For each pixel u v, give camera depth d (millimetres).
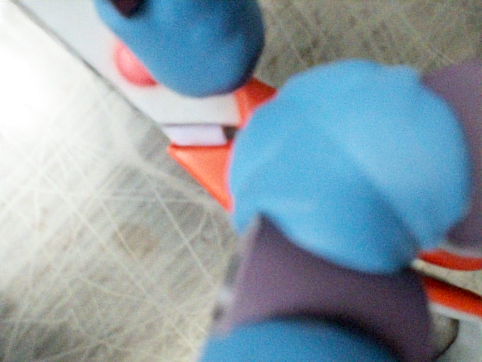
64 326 83
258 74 87
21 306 81
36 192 80
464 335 100
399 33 94
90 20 68
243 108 74
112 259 84
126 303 85
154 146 84
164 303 87
